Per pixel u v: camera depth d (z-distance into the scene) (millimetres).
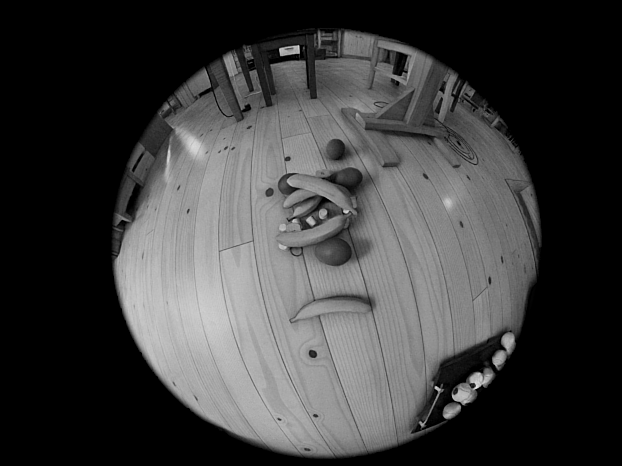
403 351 283
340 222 321
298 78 780
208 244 358
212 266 341
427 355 273
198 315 300
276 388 253
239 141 482
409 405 220
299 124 497
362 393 250
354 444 170
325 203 387
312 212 380
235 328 299
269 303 321
